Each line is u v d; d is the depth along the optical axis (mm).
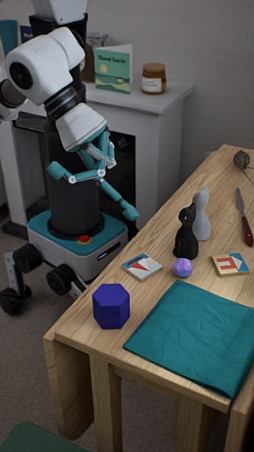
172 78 1816
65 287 1538
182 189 1189
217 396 700
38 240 1658
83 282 1571
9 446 942
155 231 1042
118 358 759
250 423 782
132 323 820
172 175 1922
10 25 1859
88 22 1866
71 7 1251
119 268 940
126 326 814
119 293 800
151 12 1728
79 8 1273
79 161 1472
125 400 1552
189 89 1759
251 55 1637
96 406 922
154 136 1707
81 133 794
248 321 808
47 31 1257
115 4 1777
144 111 1675
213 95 1772
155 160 1756
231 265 930
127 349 769
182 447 852
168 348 768
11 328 1814
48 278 1570
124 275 923
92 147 814
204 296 865
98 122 803
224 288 890
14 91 938
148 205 1877
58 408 935
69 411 963
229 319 819
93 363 854
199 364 738
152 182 1812
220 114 1796
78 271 1576
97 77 1723
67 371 908
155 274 924
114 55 1645
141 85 1689
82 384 985
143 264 935
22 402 1549
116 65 1660
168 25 1722
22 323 1835
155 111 1620
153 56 1808
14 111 995
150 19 1742
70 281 1553
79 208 1548
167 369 740
